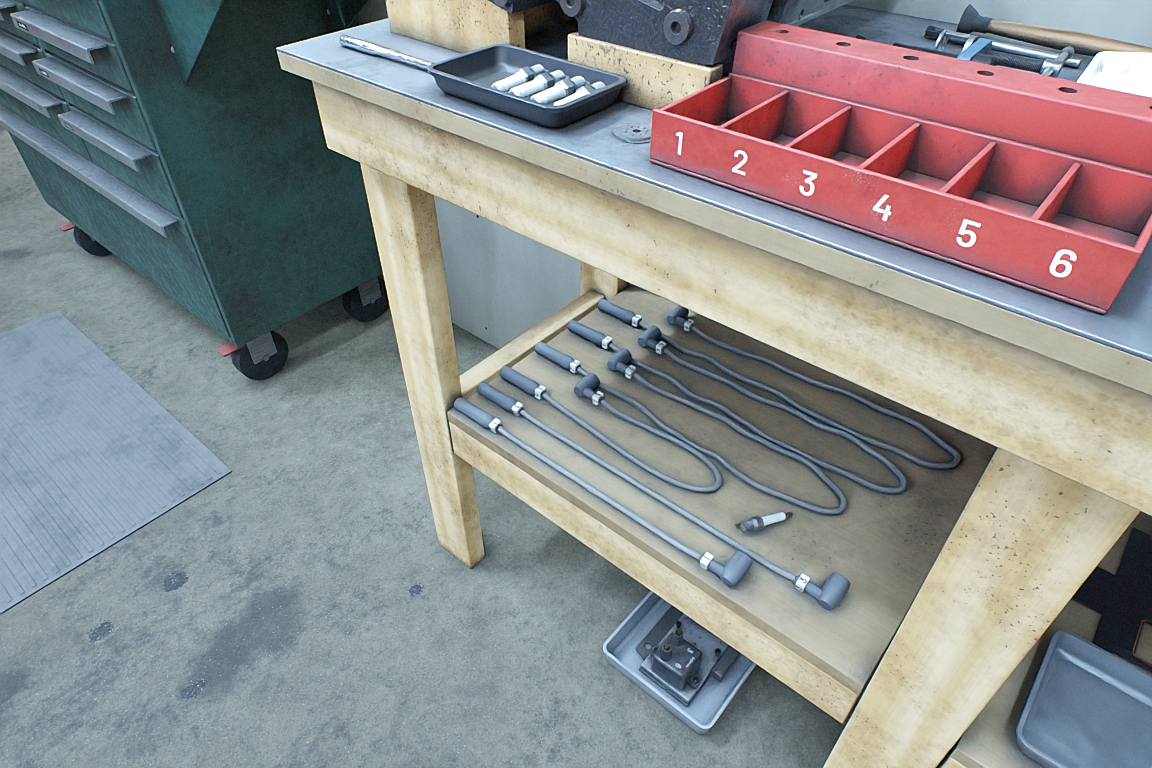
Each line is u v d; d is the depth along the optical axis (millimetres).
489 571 1332
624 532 911
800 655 797
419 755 1087
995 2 789
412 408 1141
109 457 1548
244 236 1469
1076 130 448
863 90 519
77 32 1238
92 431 1606
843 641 791
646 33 593
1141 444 412
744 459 996
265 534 1397
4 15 1463
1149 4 709
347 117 777
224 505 1452
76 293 2029
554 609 1272
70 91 1432
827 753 1087
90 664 1198
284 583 1314
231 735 1111
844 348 510
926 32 774
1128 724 721
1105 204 454
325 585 1311
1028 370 433
